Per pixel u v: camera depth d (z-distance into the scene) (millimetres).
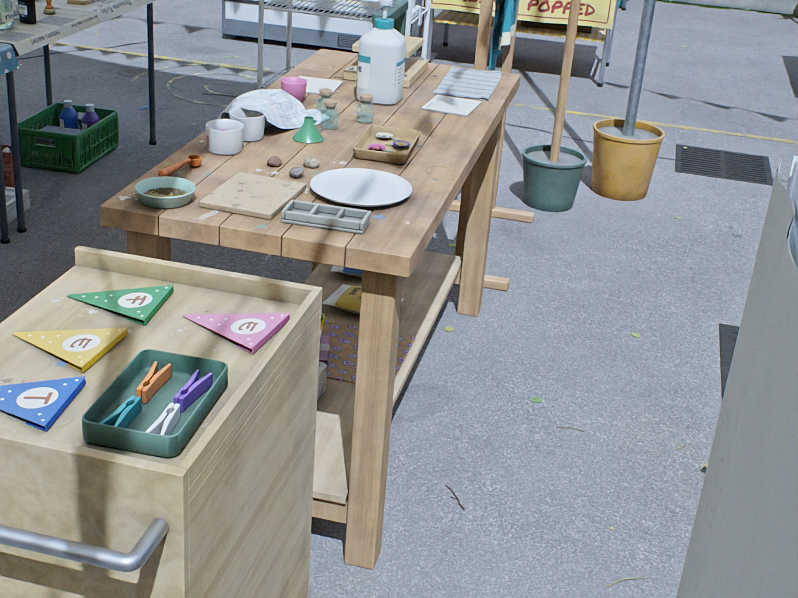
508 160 5186
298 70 3307
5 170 4363
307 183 2443
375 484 2406
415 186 2472
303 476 1870
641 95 6411
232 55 6612
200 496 1374
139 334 1666
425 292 3417
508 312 3737
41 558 1413
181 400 1465
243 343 1638
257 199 2297
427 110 3018
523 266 4091
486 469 2893
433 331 3575
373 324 2249
